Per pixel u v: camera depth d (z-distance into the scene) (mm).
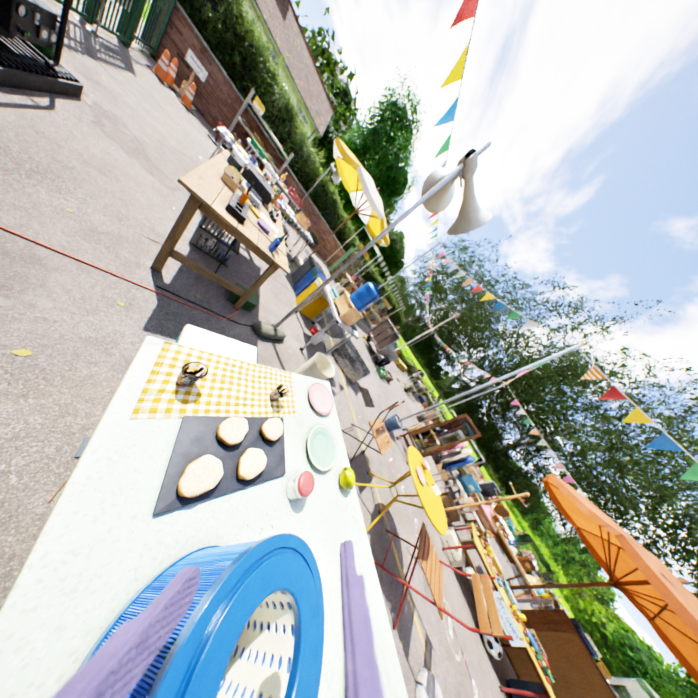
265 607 199
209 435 360
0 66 894
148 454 282
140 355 340
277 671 162
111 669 68
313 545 420
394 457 2762
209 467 317
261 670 169
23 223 744
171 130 2330
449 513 3087
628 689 5931
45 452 532
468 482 3157
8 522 441
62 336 679
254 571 167
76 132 1169
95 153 1209
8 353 564
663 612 2061
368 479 1884
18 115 931
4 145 819
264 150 4336
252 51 3603
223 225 1068
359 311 2022
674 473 5064
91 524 213
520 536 7508
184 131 2665
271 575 175
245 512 347
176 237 1035
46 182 887
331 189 6080
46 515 485
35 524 467
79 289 789
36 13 949
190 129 2909
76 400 630
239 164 1531
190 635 124
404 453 3244
